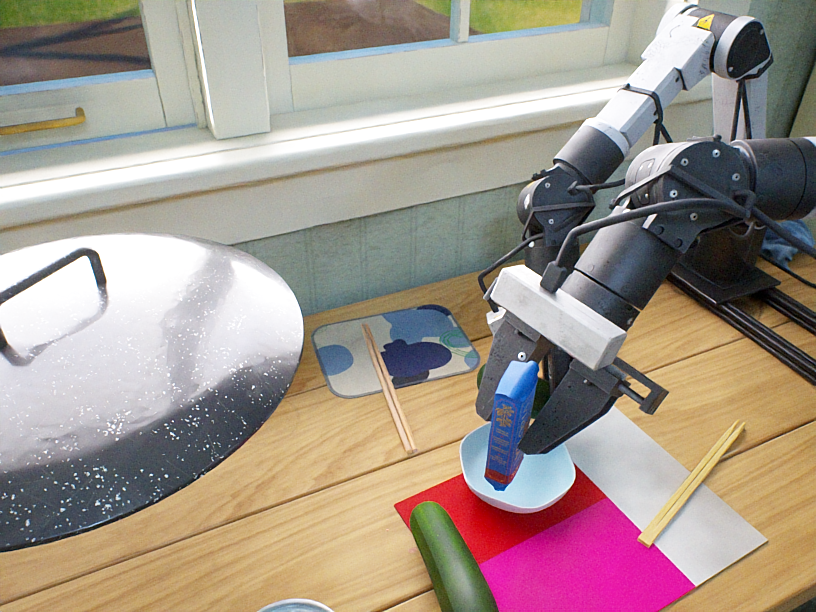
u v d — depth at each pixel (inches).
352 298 40.06
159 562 25.29
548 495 27.21
